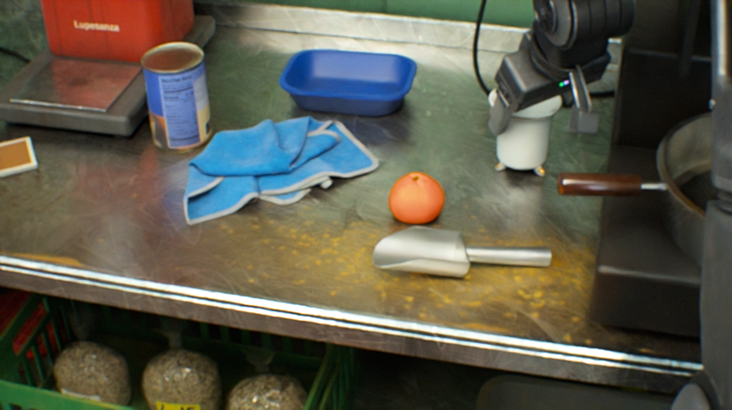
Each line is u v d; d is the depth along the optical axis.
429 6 1.516
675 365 0.981
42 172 1.270
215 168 1.228
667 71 1.070
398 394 1.728
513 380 1.581
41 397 1.467
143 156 1.295
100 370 1.617
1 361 1.558
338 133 1.324
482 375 1.759
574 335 1.016
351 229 1.164
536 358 1.018
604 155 1.277
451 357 1.044
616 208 1.034
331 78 1.433
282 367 1.771
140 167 1.275
